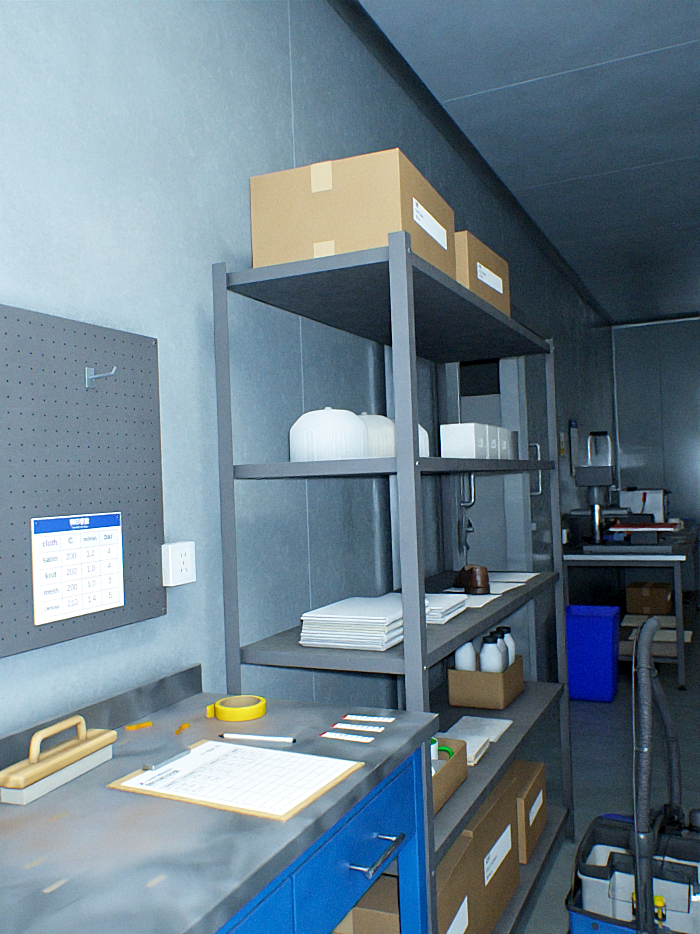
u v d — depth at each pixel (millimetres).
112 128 1605
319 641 1754
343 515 2491
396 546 2768
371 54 2845
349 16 2664
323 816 1077
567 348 6173
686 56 3058
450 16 2733
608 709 4495
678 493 8297
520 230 4871
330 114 2521
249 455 2016
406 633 1588
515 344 2721
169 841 1006
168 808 1109
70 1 1514
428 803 1580
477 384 9182
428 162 3362
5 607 1280
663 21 2813
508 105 3409
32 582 1332
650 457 8409
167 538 1710
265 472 1738
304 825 1037
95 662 1504
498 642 2741
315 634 1750
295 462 1707
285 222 1779
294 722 1484
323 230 1746
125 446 1550
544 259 5502
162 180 1743
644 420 8433
